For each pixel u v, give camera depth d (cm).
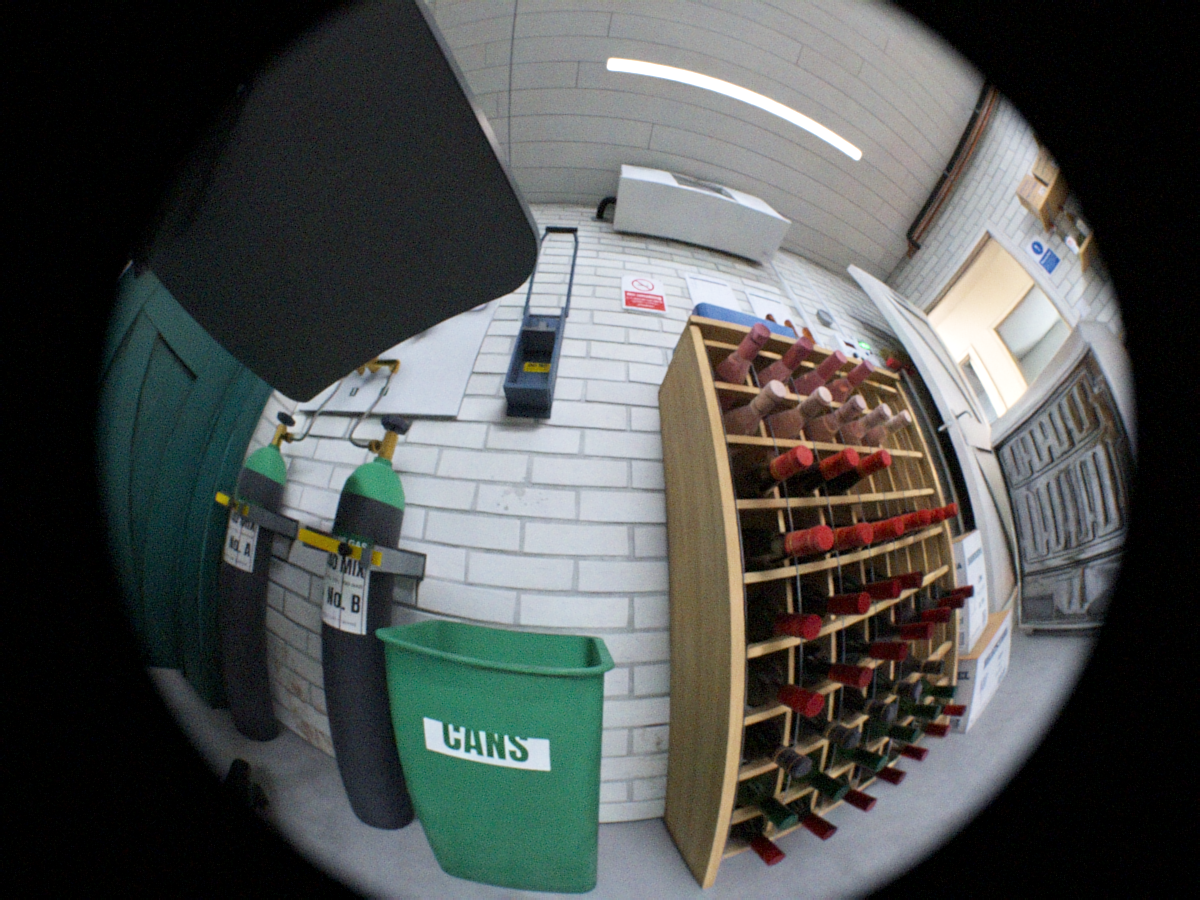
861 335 119.3
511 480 61.4
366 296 20.3
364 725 20.7
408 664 23.3
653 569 56.7
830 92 47.3
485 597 49.4
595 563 55.8
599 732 24.3
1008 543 44.1
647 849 17.2
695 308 61.7
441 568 50.4
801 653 29.1
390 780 16.7
